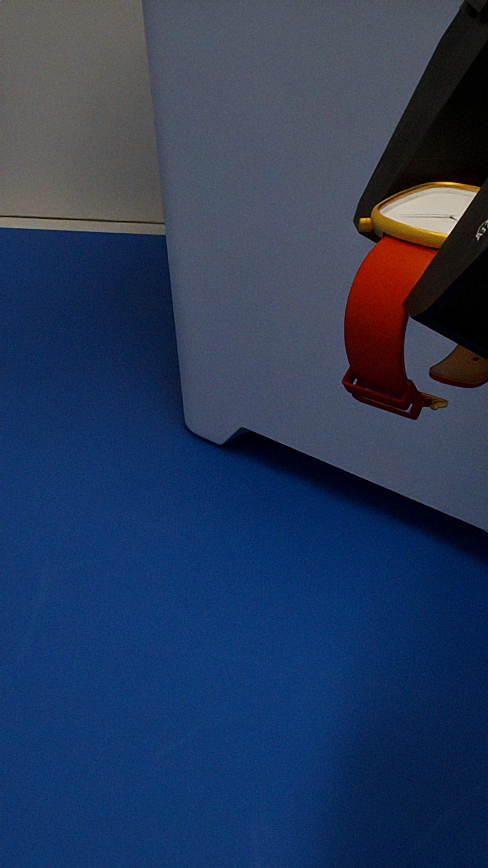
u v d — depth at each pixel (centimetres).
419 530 85.0
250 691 74.3
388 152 58.2
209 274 88.3
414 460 82.9
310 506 87.3
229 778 69.4
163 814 67.7
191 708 73.4
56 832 67.0
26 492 89.4
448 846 65.6
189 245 88.6
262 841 66.2
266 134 82.2
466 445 80.3
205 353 90.6
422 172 56.8
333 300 82.9
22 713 73.5
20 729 72.6
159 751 71.0
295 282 84.3
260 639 77.6
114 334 105.5
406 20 74.2
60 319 107.6
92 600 80.7
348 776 69.3
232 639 77.6
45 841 66.6
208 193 86.3
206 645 77.3
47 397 98.6
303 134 80.5
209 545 84.5
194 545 84.5
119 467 91.4
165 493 88.9
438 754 70.3
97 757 70.8
